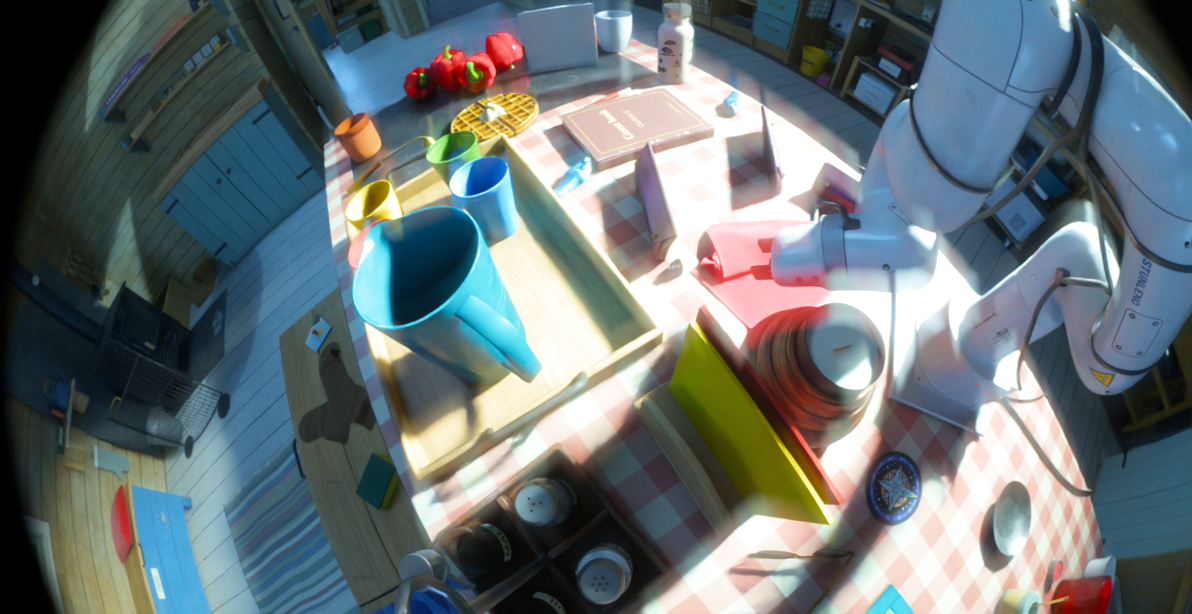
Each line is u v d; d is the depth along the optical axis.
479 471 0.362
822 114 1.806
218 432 1.091
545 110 0.604
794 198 0.503
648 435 0.376
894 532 0.321
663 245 0.431
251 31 0.761
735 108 0.575
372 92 2.186
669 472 0.361
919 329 0.395
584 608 0.287
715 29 2.357
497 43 0.613
